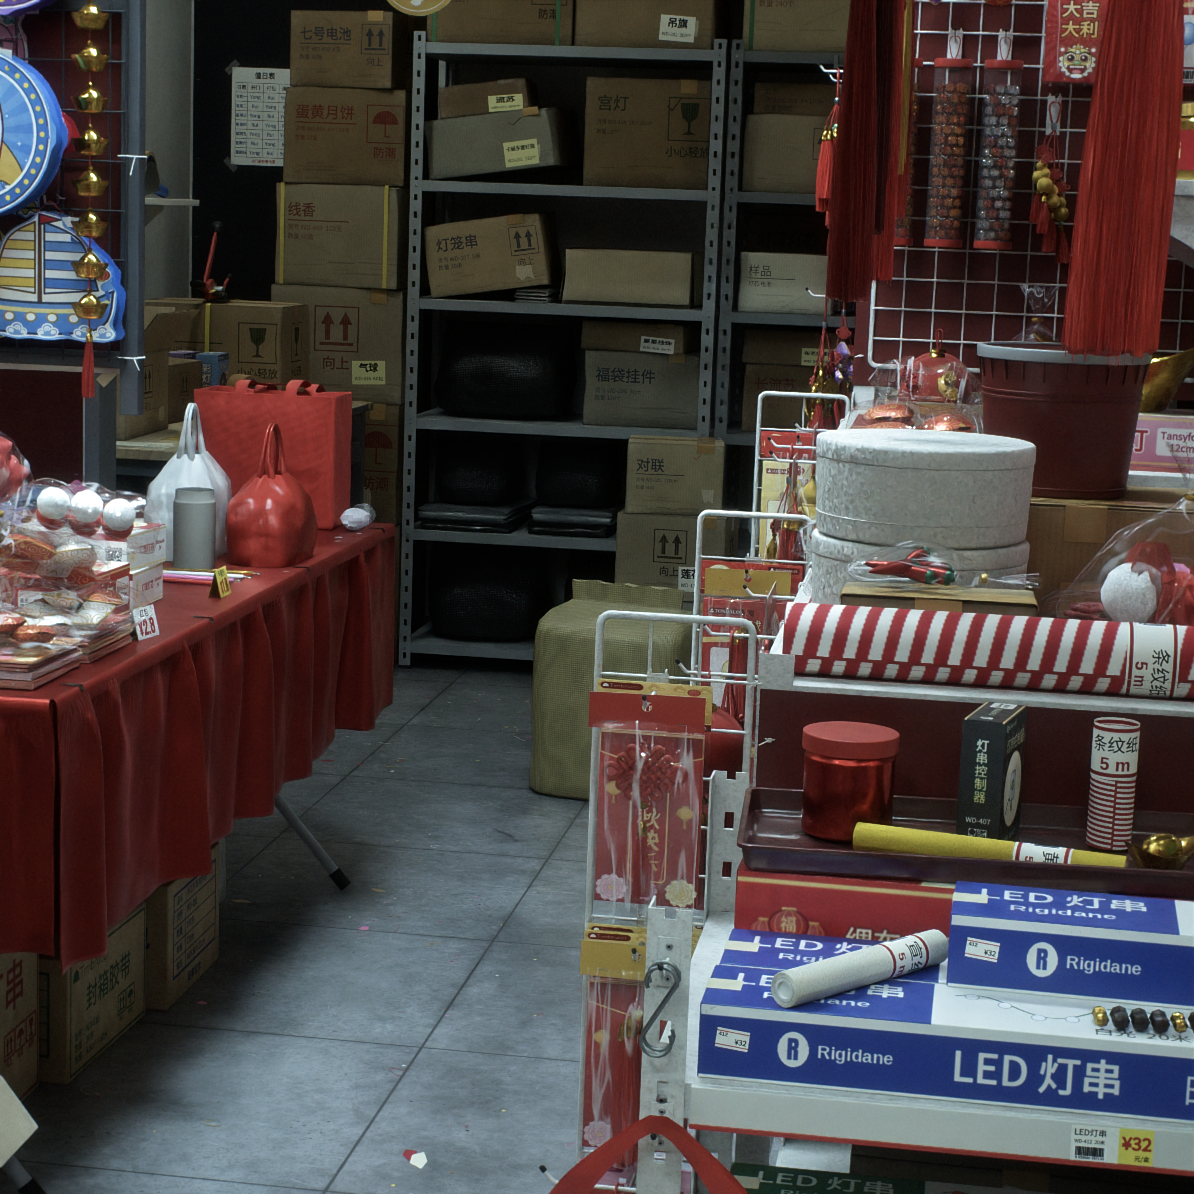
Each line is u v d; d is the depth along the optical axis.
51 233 3.647
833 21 6.703
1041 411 2.818
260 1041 3.950
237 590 3.910
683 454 6.663
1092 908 1.964
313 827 5.306
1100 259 1.488
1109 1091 1.841
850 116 2.385
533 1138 3.581
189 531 4.068
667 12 6.785
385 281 7.052
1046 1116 1.841
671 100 6.835
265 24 7.395
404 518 7.078
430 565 7.575
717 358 7.322
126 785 3.272
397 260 7.038
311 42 7.029
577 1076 3.844
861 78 2.377
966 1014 1.879
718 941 2.251
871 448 2.558
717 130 6.766
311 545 4.275
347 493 4.754
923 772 2.345
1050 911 1.951
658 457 6.669
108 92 3.702
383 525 4.756
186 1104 3.665
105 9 3.656
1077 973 1.923
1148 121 1.467
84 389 3.635
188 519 4.065
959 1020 1.865
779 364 6.956
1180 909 1.971
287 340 6.625
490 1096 3.744
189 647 3.567
